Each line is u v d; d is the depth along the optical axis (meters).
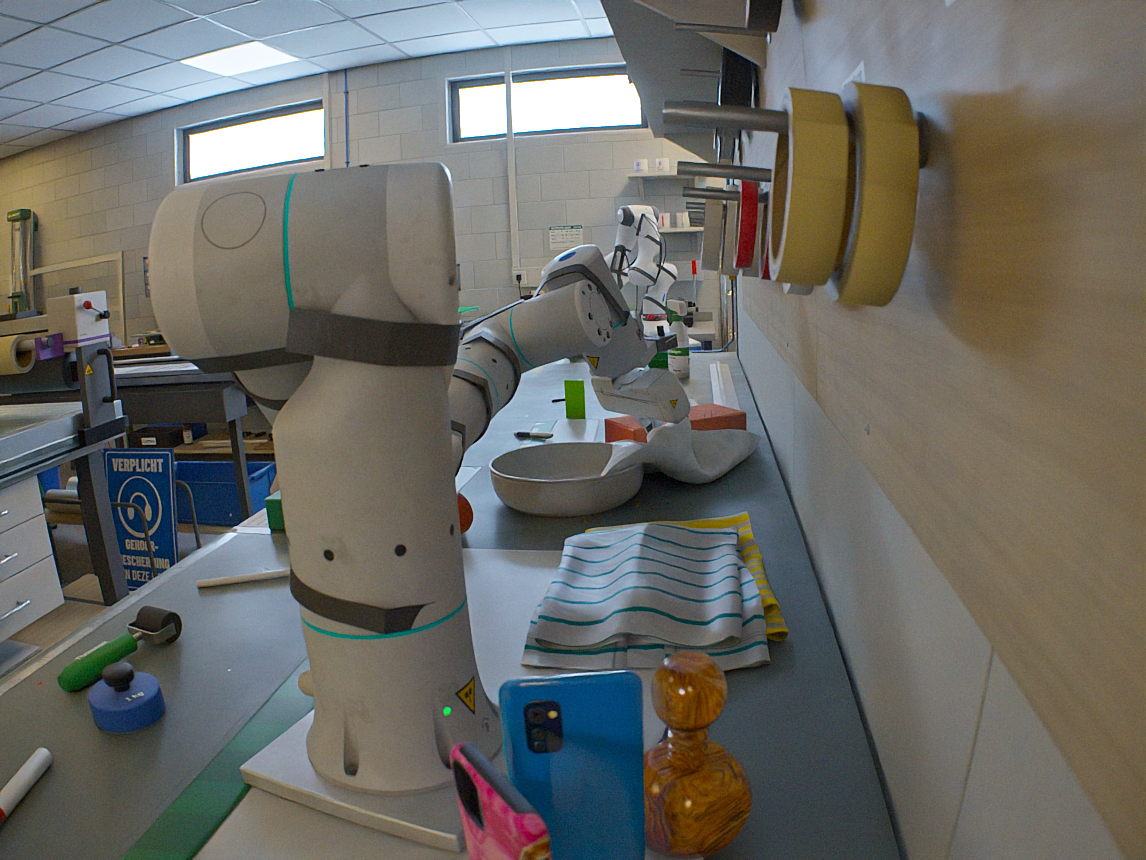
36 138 5.076
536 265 5.095
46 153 5.368
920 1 0.329
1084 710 0.195
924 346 0.390
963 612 0.388
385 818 0.485
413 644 0.514
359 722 0.516
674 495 1.258
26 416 2.239
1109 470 0.192
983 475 0.302
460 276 5.169
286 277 0.455
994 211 0.275
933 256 0.363
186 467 3.600
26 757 0.523
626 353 1.249
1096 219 0.191
